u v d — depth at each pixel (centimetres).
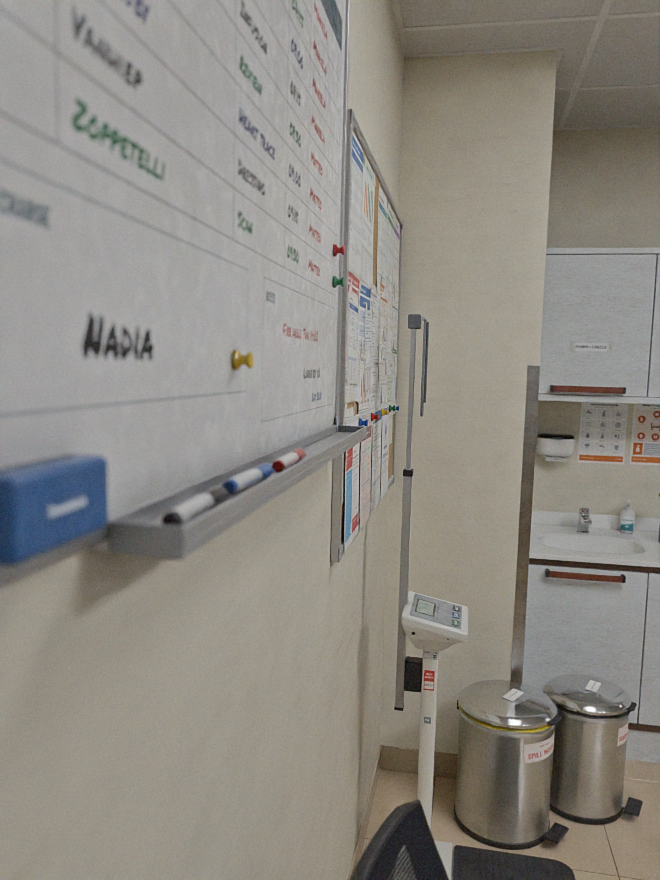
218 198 78.0
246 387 90.8
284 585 120.7
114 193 55.7
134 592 65.2
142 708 68.0
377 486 223.6
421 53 258.7
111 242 55.5
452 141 261.7
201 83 71.8
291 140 106.9
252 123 88.4
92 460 48.7
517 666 275.7
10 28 42.6
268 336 99.6
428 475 275.3
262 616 108.1
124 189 57.2
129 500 60.5
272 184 98.1
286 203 105.7
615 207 334.5
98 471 49.1
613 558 292.9
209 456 78.9
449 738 283.8
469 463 271.8
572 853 242.3
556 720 243.5
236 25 81.1
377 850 95.4
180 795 78.6
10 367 44.1
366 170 178.6
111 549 56.0
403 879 99.2
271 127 96.4
